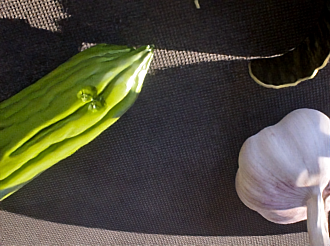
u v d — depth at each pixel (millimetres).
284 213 245
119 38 231
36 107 214
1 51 231
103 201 288
